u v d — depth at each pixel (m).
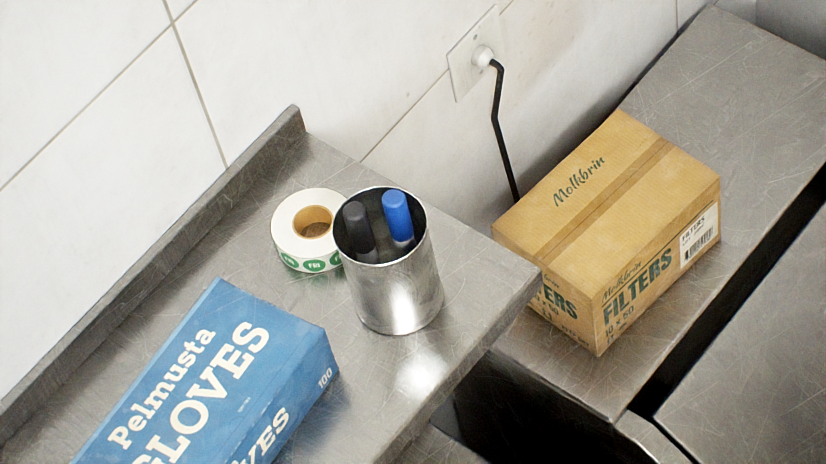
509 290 1.624
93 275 1.611
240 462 1.515
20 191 1.481
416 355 1.601
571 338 2.076
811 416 2.081
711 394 2.049
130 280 1.638
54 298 1.583
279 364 1.538
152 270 1.655
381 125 1.872
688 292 2.089
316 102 1.758
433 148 1.979
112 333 1.652
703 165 2.032
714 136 2.197
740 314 2.079
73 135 1.499
